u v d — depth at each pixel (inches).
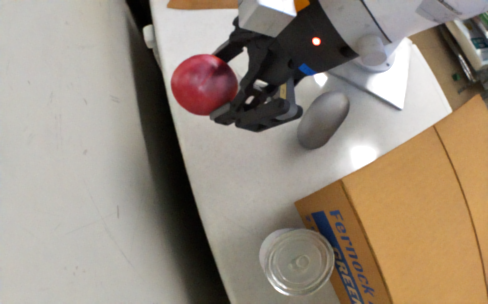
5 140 5.27
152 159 24.00
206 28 19.50
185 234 27.33
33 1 7.01
